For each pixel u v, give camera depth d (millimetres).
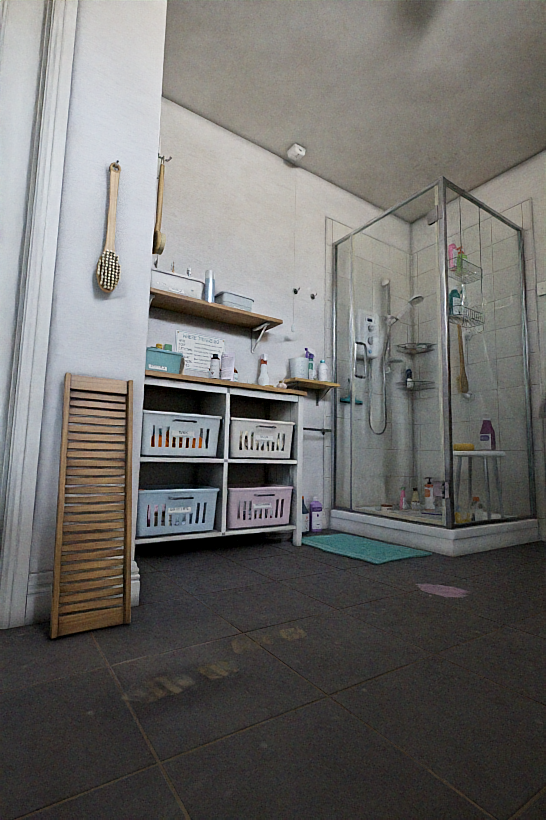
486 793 572
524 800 561
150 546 2068
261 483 2428
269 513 2091
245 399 2430
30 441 1130
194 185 2395
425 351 3257
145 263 1368
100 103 1329
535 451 2549
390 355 3222
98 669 879
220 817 524
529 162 2732
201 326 2347
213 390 1961
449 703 783
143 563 1741
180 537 1814
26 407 1131
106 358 1275
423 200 3199
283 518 2138
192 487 2184
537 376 2575
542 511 2490
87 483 1155
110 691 797
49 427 1173
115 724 700
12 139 1237
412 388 3214
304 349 2755
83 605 1075
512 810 545
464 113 2392
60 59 1257
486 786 584
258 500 2057
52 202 1210
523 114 2390
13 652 942
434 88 2237
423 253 3370
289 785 578
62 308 1217
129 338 1319
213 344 2377
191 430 1890
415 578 1612
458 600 1367
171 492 1803
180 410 2200
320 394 2801
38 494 1144
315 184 2935
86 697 775
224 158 2526
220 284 2438
